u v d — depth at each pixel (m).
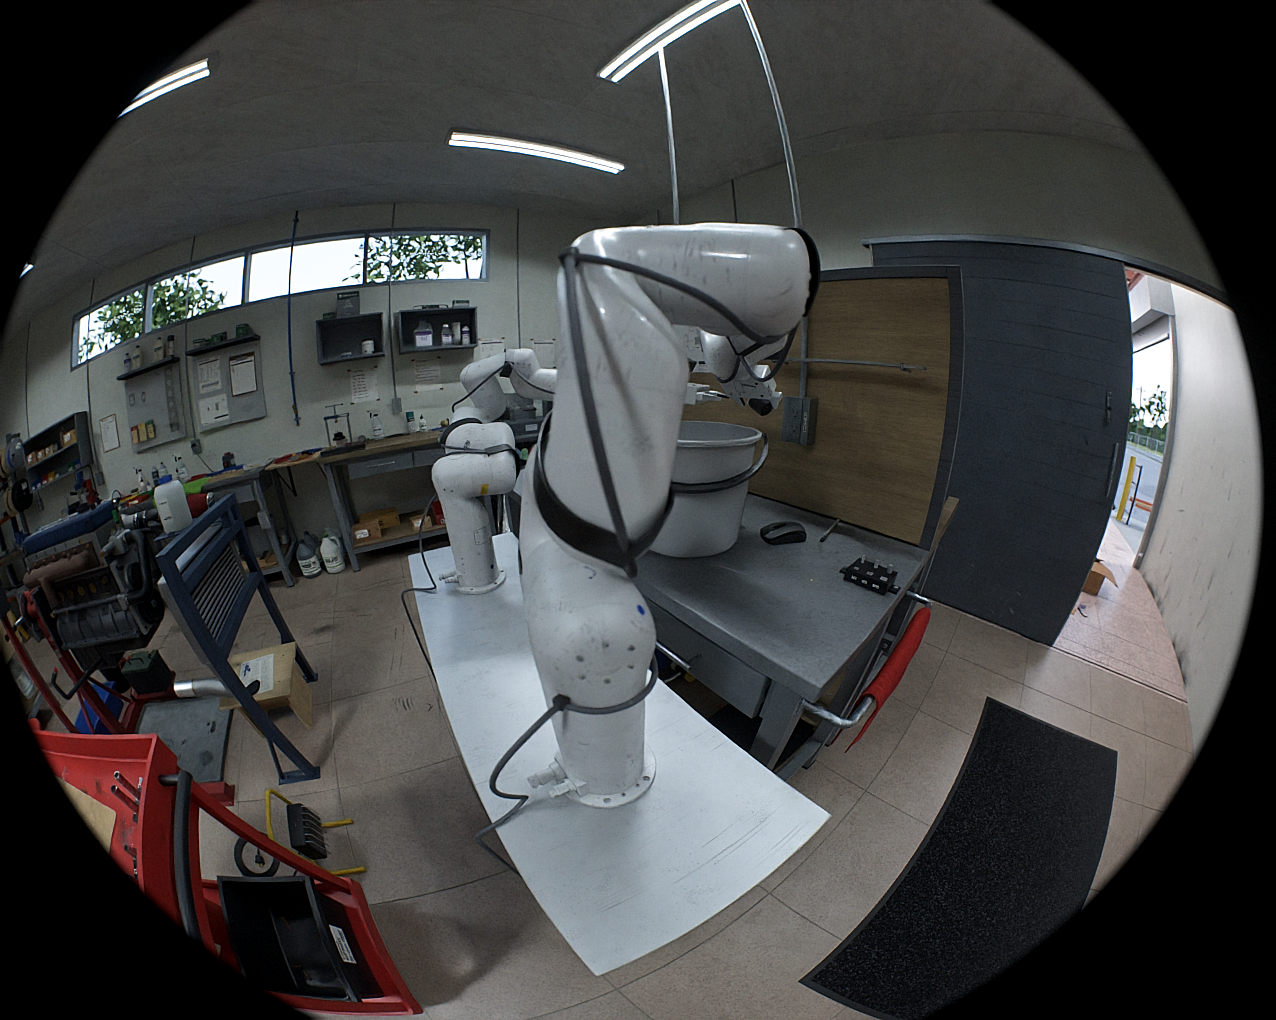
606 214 2.930
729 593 0.585
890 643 0.728
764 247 0.191
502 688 0.508
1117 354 0.575
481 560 0.765
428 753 1.011
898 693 1.155
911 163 1.105
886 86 0.664
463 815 0.790
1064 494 0.994
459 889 0.526
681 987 0.248
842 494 0.831
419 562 0.898
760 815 0.291
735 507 0.685
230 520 0.887
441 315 2.620
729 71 0.892
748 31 0.569
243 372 1.767
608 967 0.120
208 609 0.646
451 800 0.838
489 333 2.905
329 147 1.044
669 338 0.204
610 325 0.193
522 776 0.358
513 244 2.743
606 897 0.205
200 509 0.787
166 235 0.812
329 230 1.837
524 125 1.395
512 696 0.494
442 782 0.901
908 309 0.580
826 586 0.578
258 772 0.671
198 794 0.172
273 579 2.027
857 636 0.445
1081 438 0.870
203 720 0.750
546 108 1.248
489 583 0.790
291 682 0.938
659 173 2.115
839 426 0.800
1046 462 1.066
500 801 0.318
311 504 2.404
